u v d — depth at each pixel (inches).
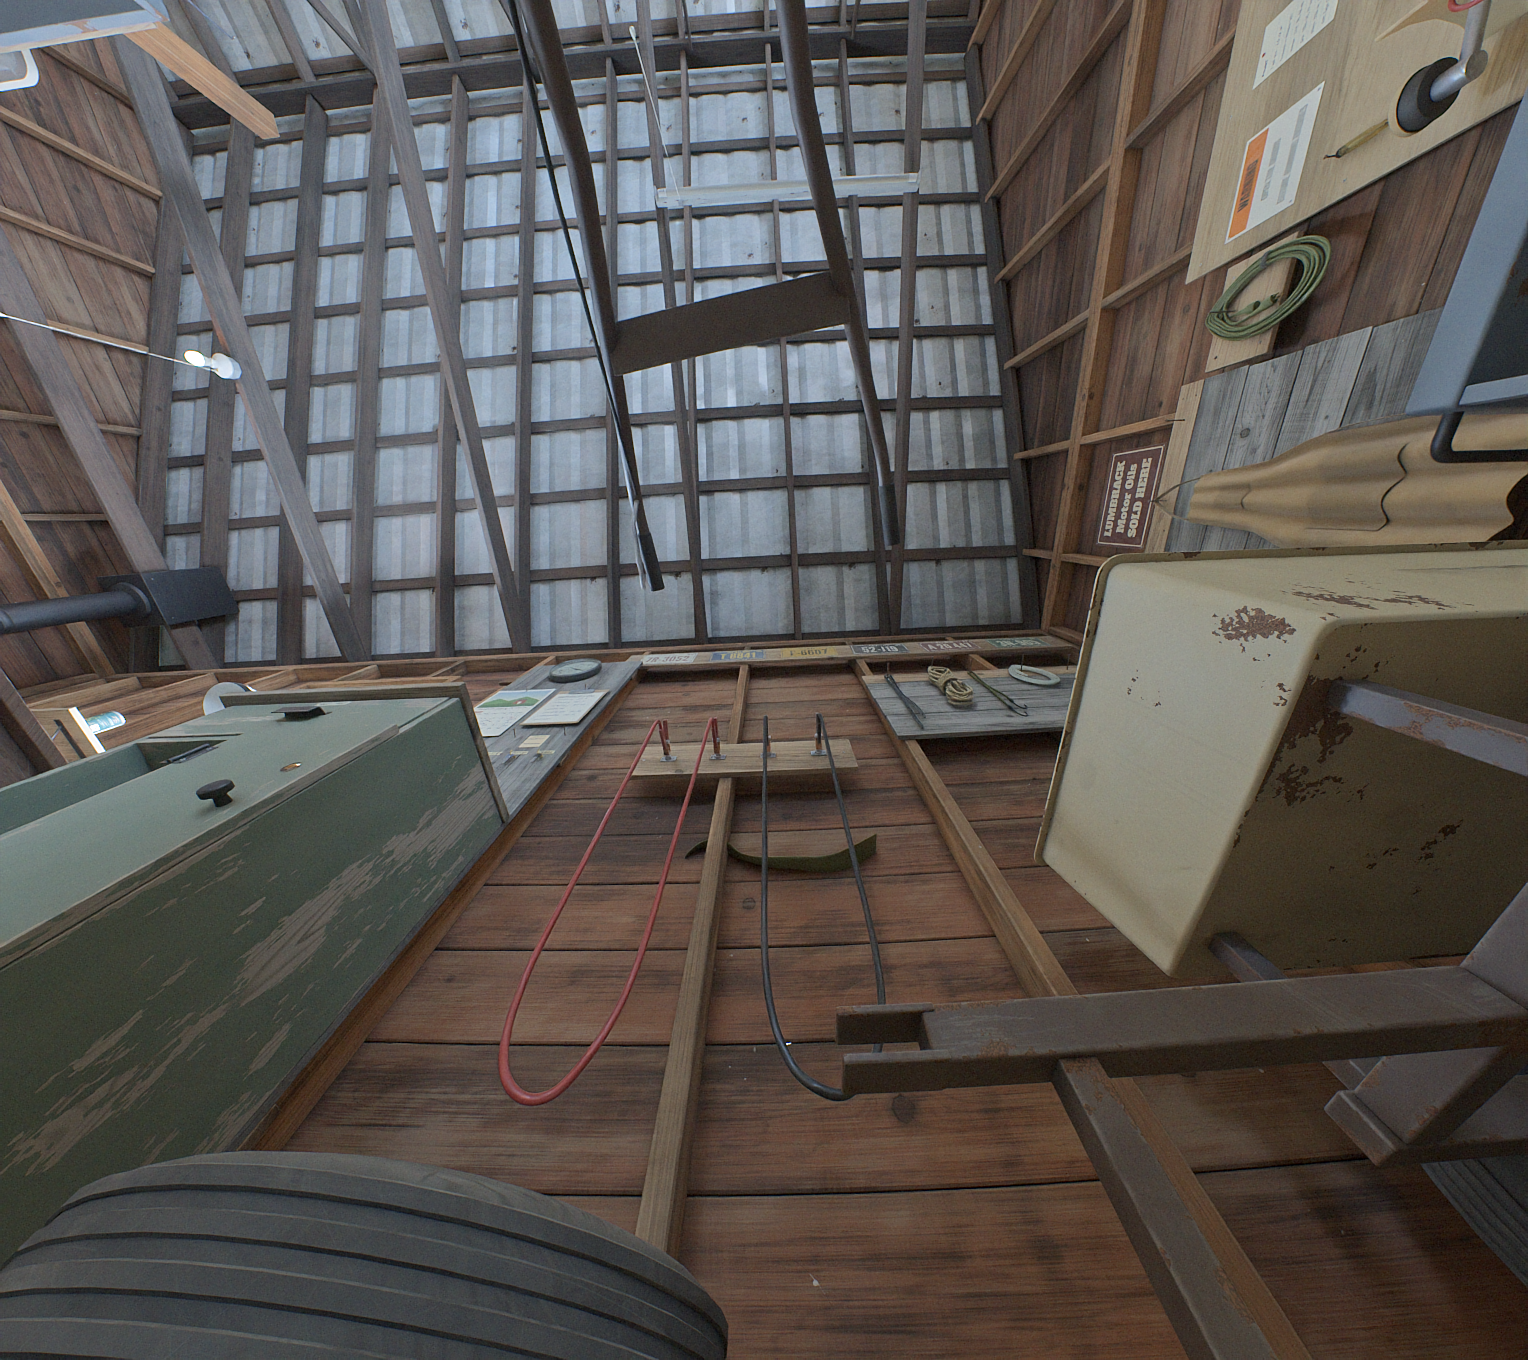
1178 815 18.50
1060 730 52.67
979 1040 9.91
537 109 12.59
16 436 88.93
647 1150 20.72
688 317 19.54
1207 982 26.57
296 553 108.28
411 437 110.95
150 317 109.21
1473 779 15.38
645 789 51.53
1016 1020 10.26
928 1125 21.12
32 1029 12.99
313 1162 6.63
